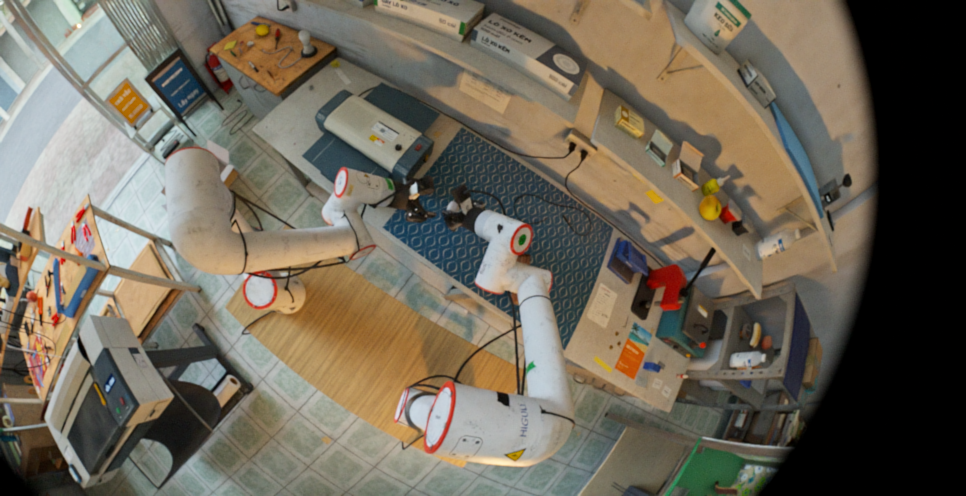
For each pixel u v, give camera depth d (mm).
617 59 554
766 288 382
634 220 883
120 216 1748
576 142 827
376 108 1056
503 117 1035
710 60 239
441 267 874
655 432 607
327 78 1284
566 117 579
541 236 912
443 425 253
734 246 390
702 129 458
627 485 572
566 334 742
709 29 237
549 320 447
